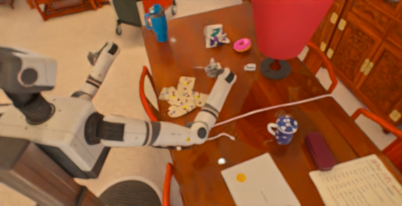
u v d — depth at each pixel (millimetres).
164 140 910
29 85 643
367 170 1005
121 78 2687
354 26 2048
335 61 2357
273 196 948
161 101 1332
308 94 1290
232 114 1243
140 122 863
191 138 971
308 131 1149
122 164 2025
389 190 951
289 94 1299
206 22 1785
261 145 1120
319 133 1073
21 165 670
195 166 1078
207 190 1008
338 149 1081
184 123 1231
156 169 1975
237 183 991
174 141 938
